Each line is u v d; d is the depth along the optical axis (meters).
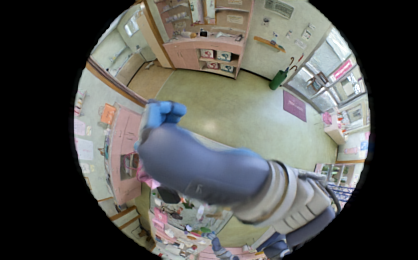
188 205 0.296
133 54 1.207
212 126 1.382
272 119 1.421
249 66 1.520
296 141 1.312
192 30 0.905
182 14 0.455
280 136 1.343
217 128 1.375
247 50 1.159
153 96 1.541
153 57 1.740
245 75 1.663
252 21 0.564
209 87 1.567
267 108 1.473
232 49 0.912
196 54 1.163
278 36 0.572
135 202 0.759
